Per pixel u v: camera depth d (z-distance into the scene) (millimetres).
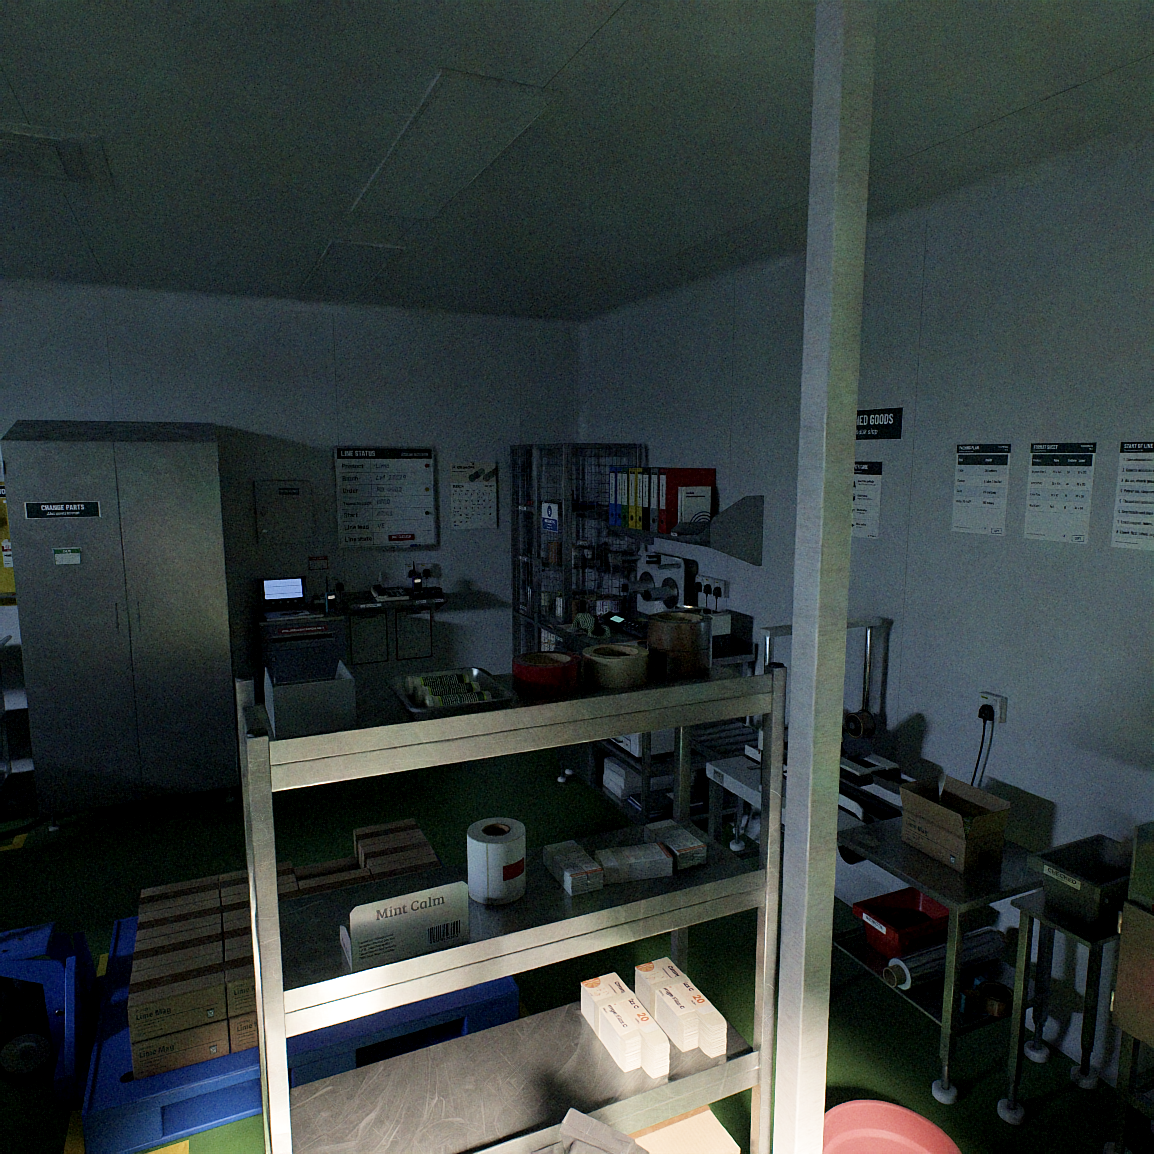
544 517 4862
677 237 3351
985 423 2754
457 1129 1290
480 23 1694
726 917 3335
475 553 5367
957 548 2887
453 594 5342
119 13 1660
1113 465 2381
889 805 2912
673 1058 1441
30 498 3842
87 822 4205
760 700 1316
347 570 5040
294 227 3206
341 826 4154
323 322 4793
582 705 1182
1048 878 2213
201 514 4151
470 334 5161
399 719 1186
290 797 4507
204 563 4187
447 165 2485
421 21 1687
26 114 2152
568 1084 1382
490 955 1174
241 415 4678
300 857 3835
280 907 1308
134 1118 2201
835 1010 2779
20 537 3846
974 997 2447
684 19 1679
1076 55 1836
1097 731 2474
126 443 3973
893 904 2830
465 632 5411
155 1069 2286
